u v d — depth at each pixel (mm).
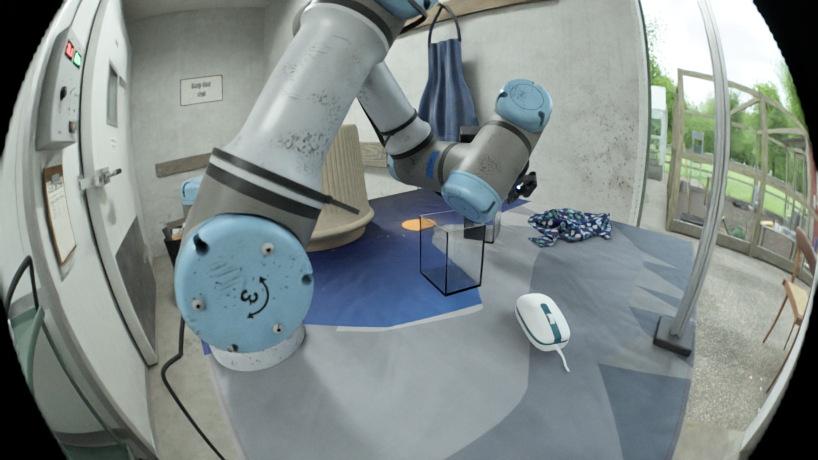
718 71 159
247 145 162
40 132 287
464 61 1113
